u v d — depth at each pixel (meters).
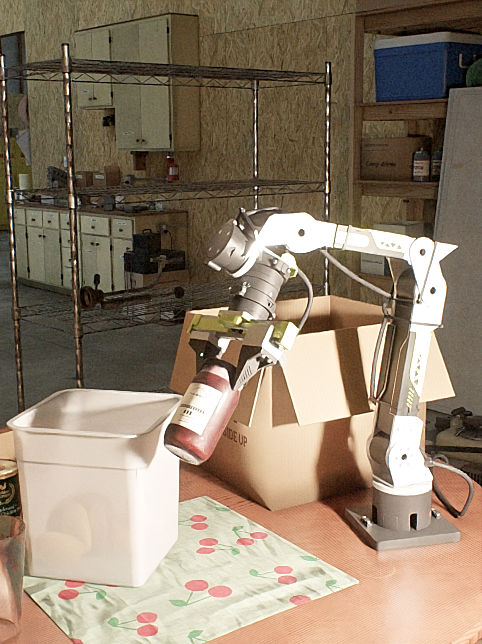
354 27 5.933
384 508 1.455
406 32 6.295
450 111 5.314
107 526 1.373
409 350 1.405
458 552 1.406
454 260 5.207
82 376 3.051
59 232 9.341
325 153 3.662
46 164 10.592
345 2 6.802
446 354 5.233
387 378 1.453
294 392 1.492
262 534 1.474
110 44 8.709
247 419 1.528
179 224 8.563
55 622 1.211
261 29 7.535
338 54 6.921
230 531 1.487
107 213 8.538
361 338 1.593
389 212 6.735
